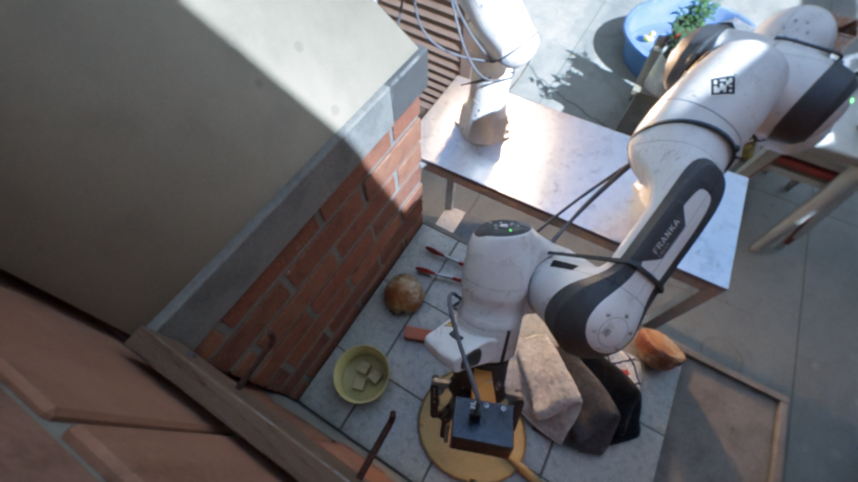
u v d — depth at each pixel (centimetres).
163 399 28.5
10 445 13.2
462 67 199.4
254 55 41.0
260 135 42.9
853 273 194.0
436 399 54.6
